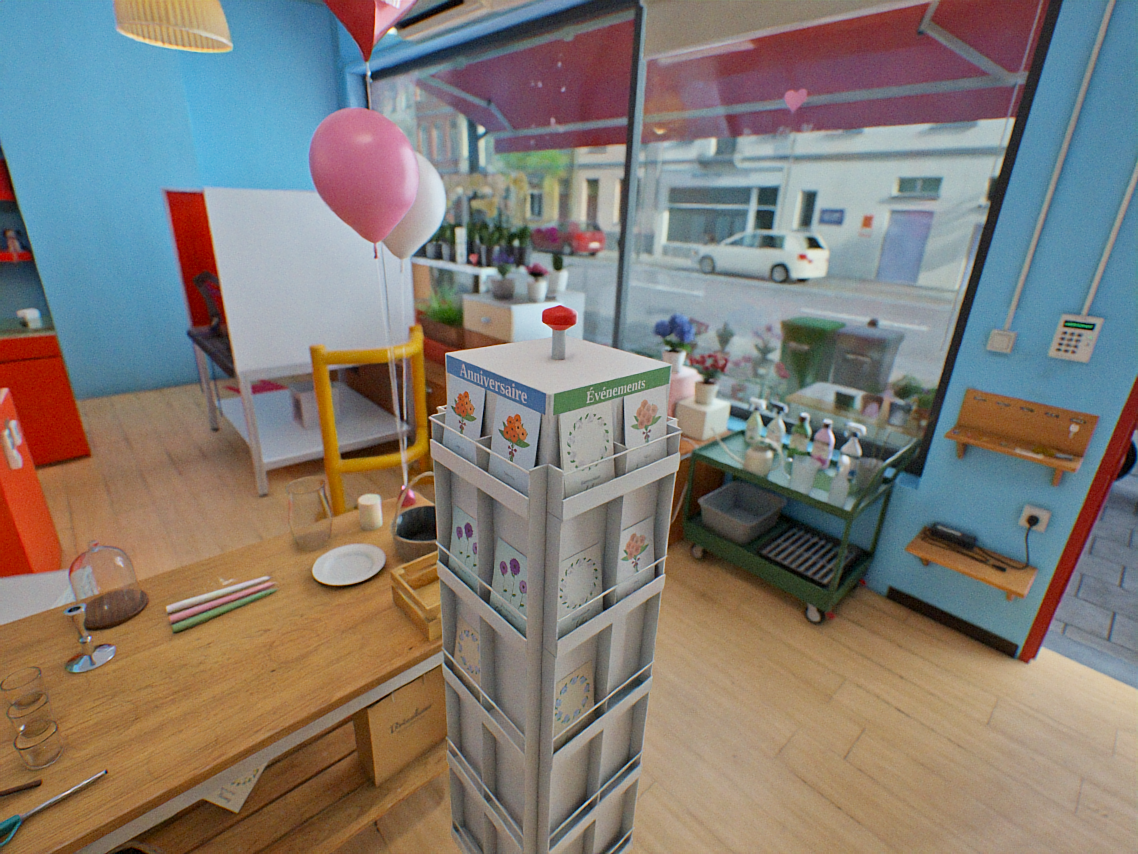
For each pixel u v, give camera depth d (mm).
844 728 2088
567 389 771
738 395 4034
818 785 1872
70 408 3786
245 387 3281
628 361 929
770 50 3901
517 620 904
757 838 1704
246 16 5327
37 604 1935
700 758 1948
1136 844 1734
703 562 3054
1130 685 2345
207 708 1161
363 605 1478
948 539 2489
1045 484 2253
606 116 5723
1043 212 2071
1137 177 1885
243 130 5567
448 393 938
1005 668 2408
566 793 1098
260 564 1625
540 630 886
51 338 3620
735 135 4861
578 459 807
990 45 3261
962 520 2502
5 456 2295
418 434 3579
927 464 2559
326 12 5760
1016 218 2144
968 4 3021
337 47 5888
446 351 4282
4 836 917
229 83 5385
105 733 1098
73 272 4735
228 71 5353
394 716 1553
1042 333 2160
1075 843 1729
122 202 4820
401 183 1421
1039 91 2022
